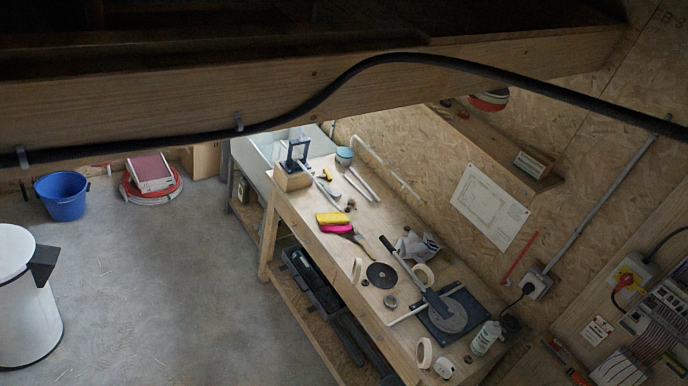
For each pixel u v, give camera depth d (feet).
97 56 1.989
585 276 5.700
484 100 3.875
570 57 4.347
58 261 9.016
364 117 8.502
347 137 9.097
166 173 10.791
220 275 9.619
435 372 5.695
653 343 5.132
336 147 9.254
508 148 5.886
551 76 4.370
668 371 5.123
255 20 3.101
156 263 9.491
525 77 1.767
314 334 8.244
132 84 2.004
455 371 5.769
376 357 7.981
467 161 6.775
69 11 2.533
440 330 6.151
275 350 8.606
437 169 7.311
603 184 5.243
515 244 6.440
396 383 7.515
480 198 6.740
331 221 7.197
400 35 3.014
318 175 8.104
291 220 7.705
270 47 2.461
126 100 2.035
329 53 2.573
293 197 7.588
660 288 4.690
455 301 6.492
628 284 4.957
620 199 5.131
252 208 10.594
